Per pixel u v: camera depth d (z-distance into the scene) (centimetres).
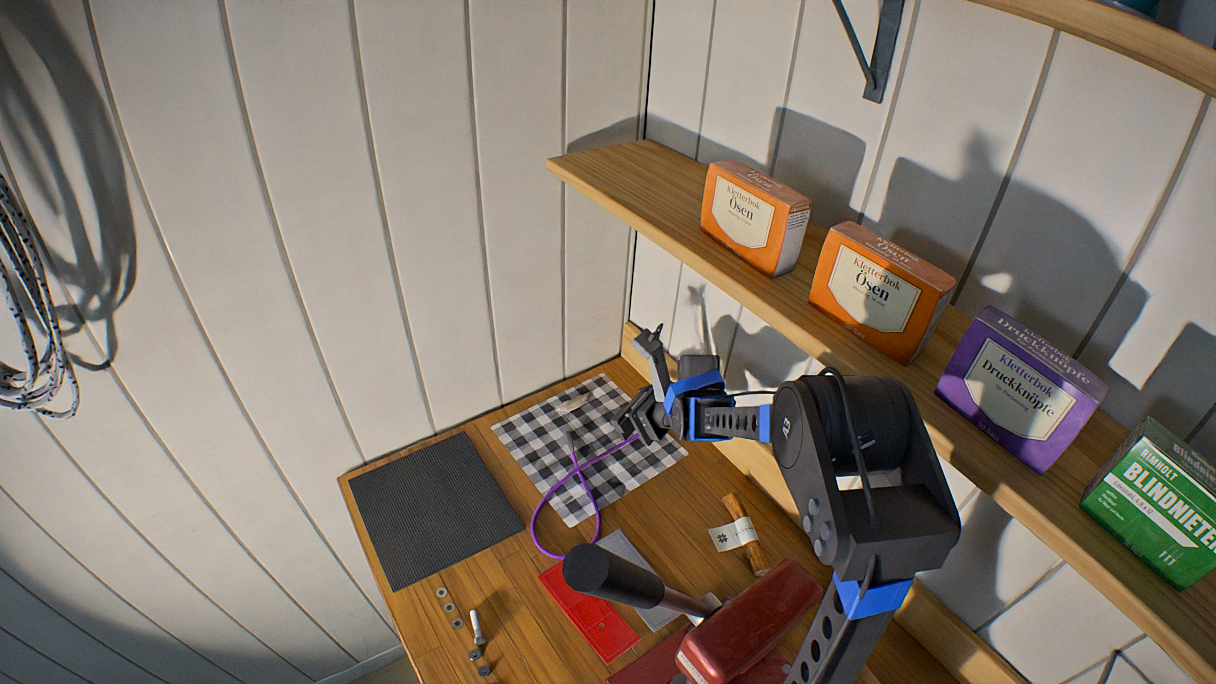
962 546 58.5
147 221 49.8
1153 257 32.1
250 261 60.6
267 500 82.0
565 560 26.0
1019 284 44.5
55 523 57.4
